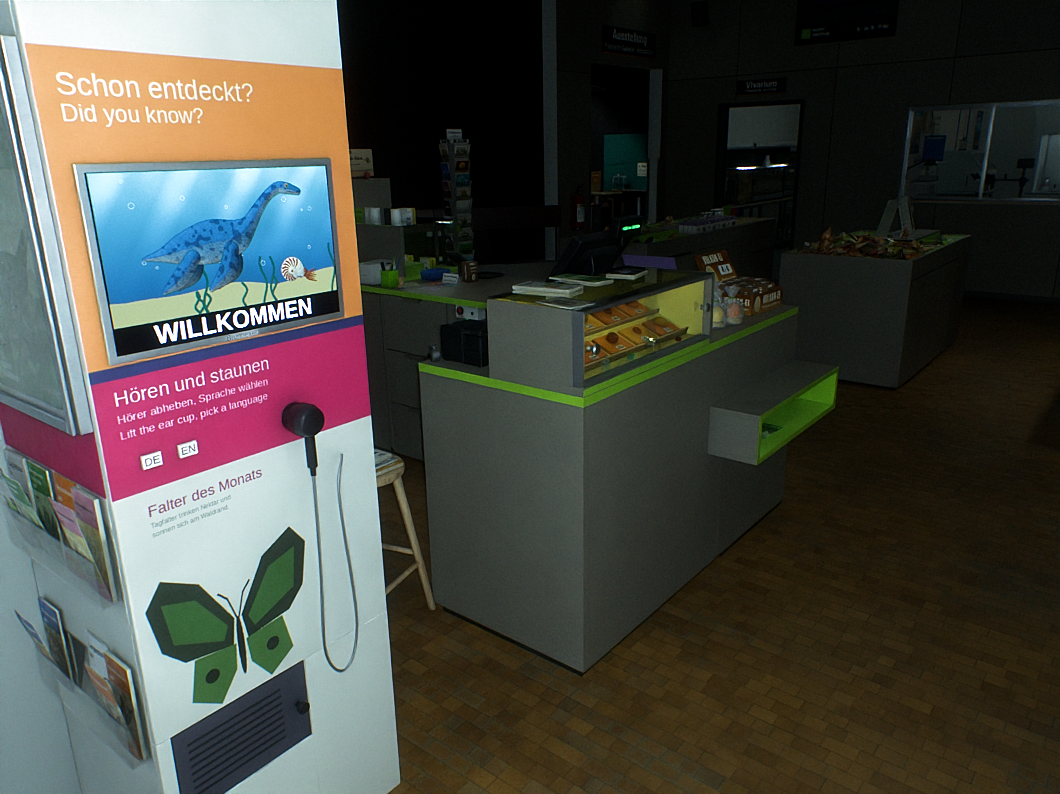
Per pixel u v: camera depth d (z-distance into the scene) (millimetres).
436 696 2517
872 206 9076
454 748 2298
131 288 1382
